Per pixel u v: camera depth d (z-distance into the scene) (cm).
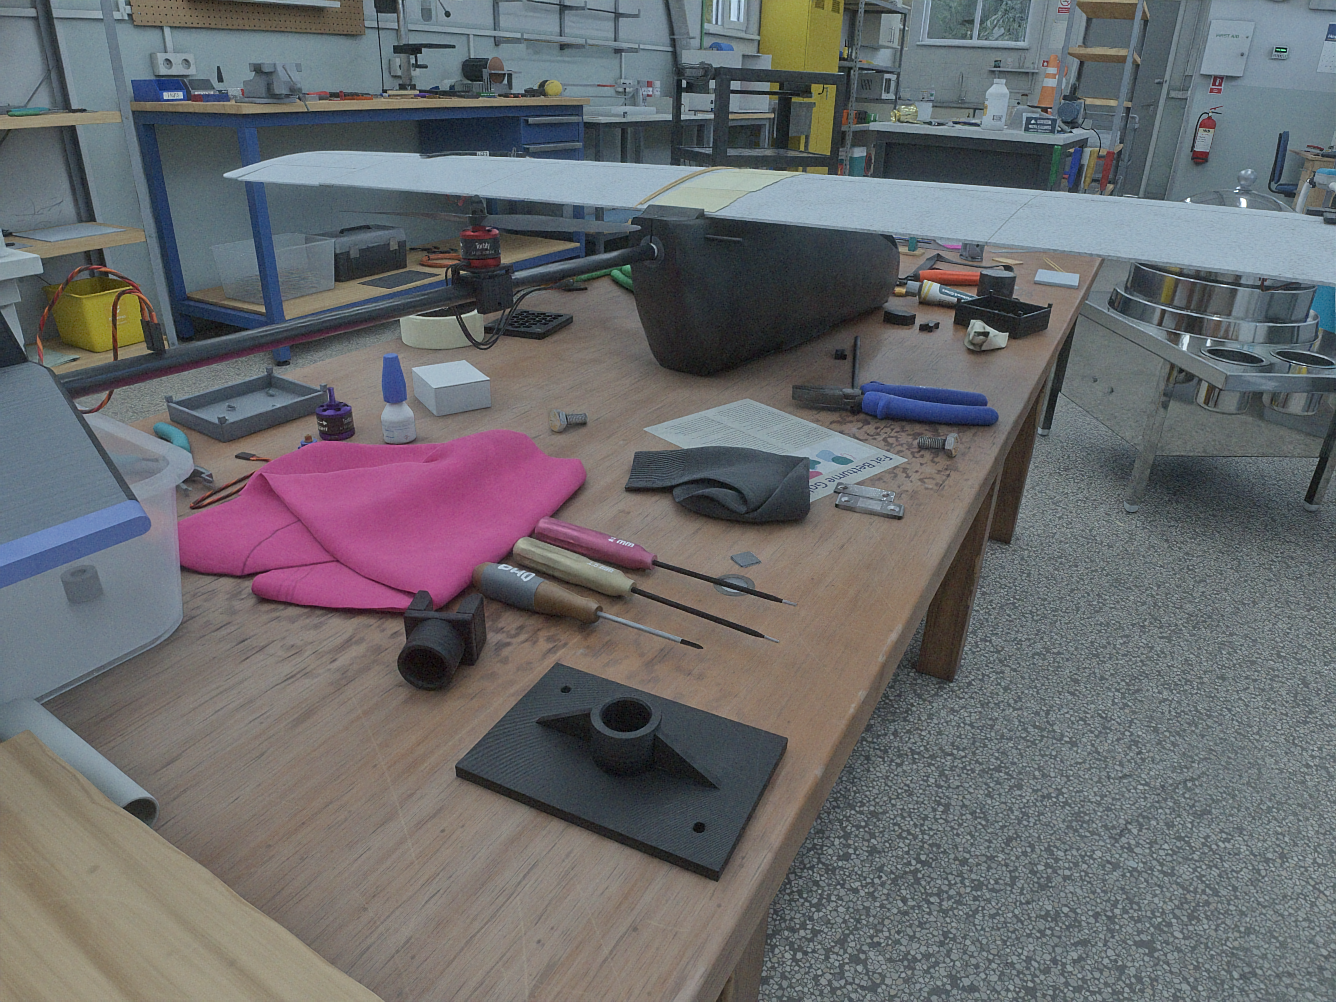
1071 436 271.9
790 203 76.2
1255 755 140.4
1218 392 194.5
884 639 45.6
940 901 113.7
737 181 84.2
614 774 35.1
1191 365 194.8
